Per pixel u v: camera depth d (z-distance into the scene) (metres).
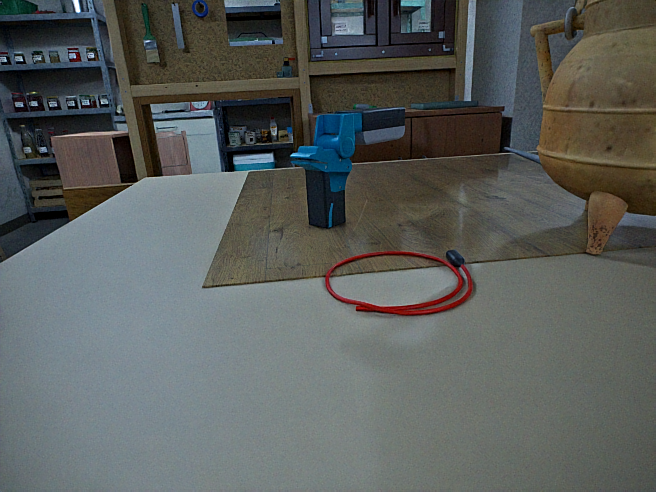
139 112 1.809
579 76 0.513
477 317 0.413
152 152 1.898
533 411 0.291
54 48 3.771
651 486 0.233
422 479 0.244
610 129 0.483
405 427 0.283
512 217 0.713
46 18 3.332
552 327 0.390
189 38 1.807
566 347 0.359
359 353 0.366
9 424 0.305
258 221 0.770
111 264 0.606
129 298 0.495
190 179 1.250
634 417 0.281
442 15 1.822
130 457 0.271
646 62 0.450
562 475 0.242
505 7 1.581
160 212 0.885
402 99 1.982
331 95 1.942
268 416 0.299
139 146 1.858
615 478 0.238
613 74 0.474
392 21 1.808
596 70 0.492
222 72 1.863
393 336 0.389
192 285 0.521
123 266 0.596
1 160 3.509
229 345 0.389
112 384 0.343
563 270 0.507
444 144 1.571
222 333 0.410
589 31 0.537
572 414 0.286
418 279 0.504
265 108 4.122
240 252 0.618
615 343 0.361
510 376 0.327
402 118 0.778
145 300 0.488
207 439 0.282
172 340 0.402
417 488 0.239
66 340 0.412
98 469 0.263
